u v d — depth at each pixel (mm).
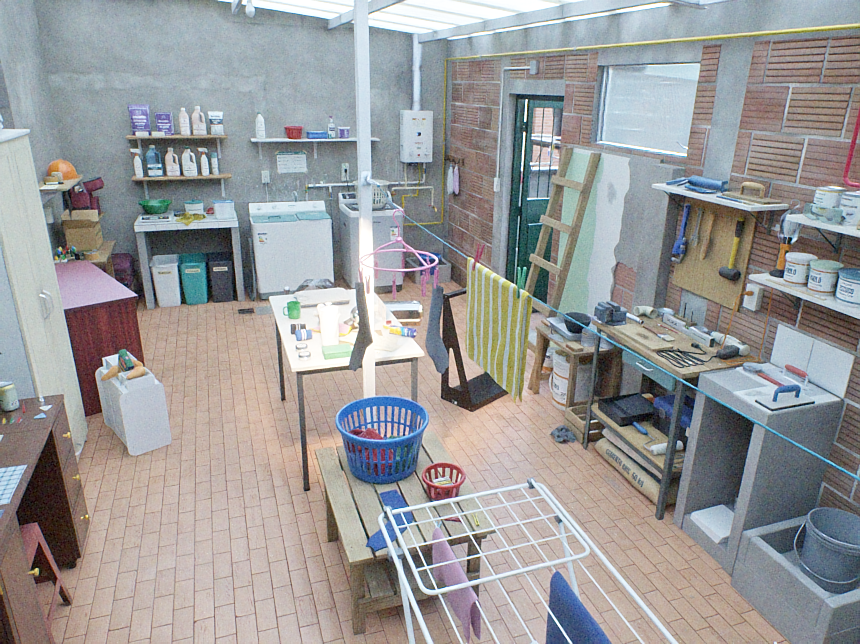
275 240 6307
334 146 6720
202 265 6219
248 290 6654
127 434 3713
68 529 2823
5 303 2822
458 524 2545
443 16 5177
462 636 2594
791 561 2830
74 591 2781
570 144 4622
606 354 4478
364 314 2436
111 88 5875
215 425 4138
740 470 3250
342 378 4832
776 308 3067
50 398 2840
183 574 2888
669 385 3103
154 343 5397
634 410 3733
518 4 4157
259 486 3525
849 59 2597
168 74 5988
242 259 6805
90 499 3387
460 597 1667
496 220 6015
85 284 4384
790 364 3011
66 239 5249
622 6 3355
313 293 4224
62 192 5763
